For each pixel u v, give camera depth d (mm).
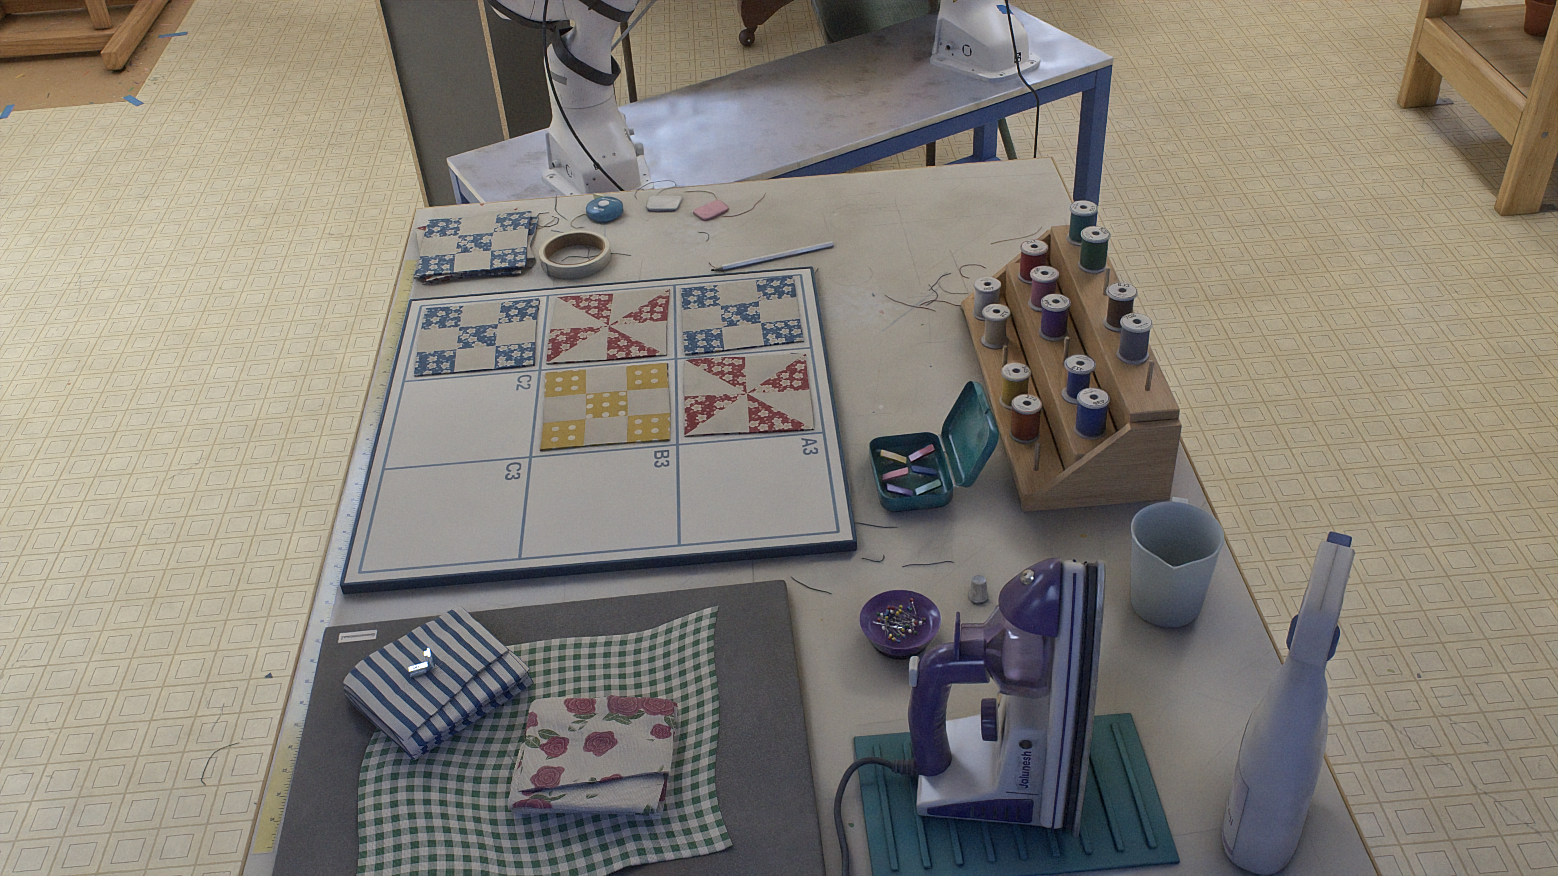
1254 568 2462
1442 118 3676
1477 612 2355
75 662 2444
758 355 1642
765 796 1162
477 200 2499
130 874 2103
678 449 1517
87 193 3769
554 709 1216
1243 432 2746
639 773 1159
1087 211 1583
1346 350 2931
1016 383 1509
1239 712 1218
